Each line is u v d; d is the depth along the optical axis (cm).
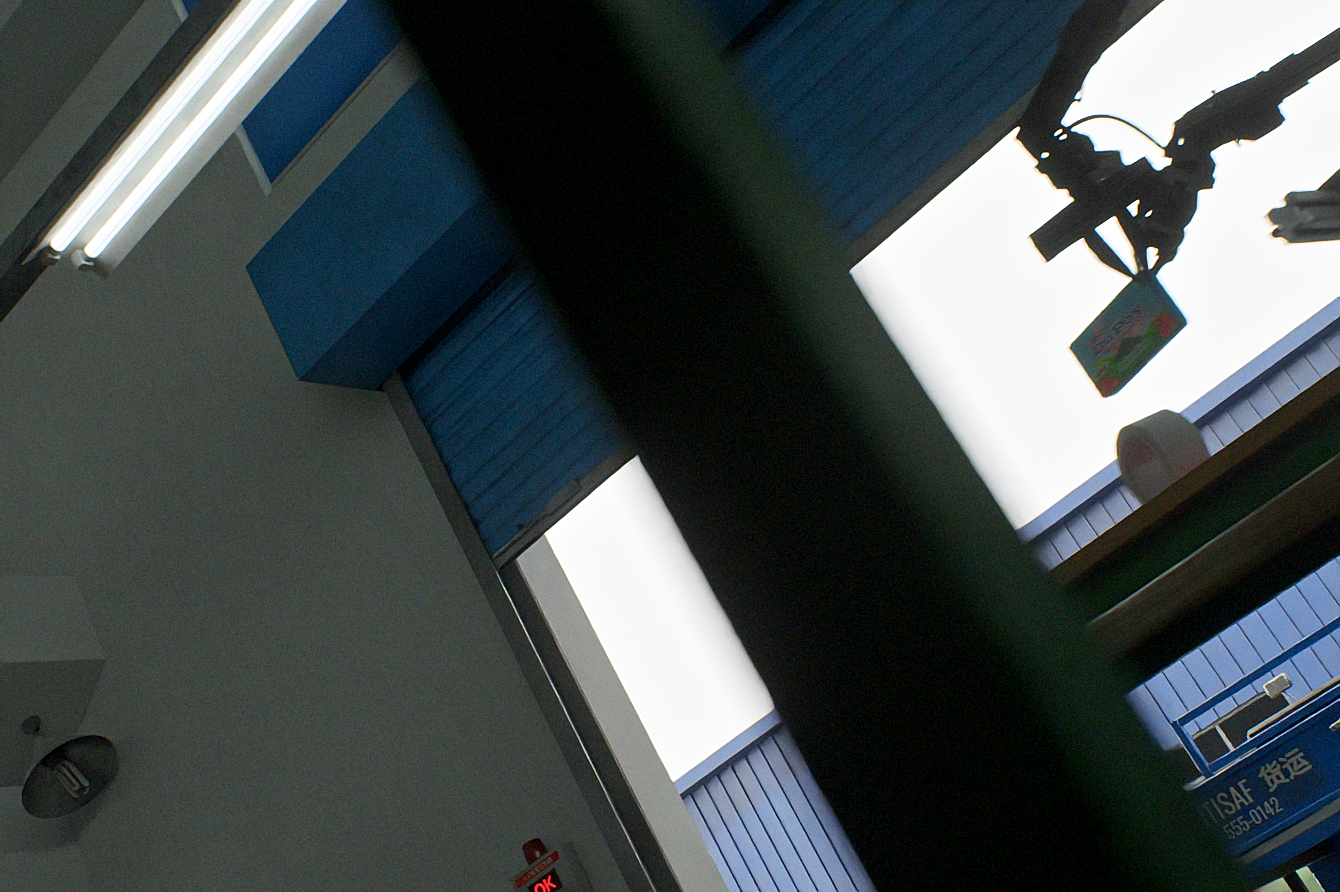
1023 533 25.8
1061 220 185.5
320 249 604.6
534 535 589.7
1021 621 23.5
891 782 23.5
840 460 24.3
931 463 24.9
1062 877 22.0
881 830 23.5
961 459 25.9
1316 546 216.0
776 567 24.8
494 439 603.7
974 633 22.9
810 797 24.2
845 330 25.8
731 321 25.5
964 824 22.8
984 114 503.8
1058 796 22.1
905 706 23.4
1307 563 216.5
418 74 29.6
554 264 27.6
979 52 506.2
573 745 572.1
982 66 505.7
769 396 25.0
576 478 580.4
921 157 515.8
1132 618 208.9
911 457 24.4
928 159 513.3
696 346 25.8
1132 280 186.3
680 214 26.2
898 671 23.5
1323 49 195.8
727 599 25.2
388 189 587.4
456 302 611.6
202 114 334.0
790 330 24.9
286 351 610.8
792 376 24.8
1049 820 22.1
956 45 510.7
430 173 576.6
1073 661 24.0
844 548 24.1
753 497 25.1
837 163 531.4
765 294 25.2
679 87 27.3
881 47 527.1
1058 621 24.6
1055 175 180.7
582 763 569.4
